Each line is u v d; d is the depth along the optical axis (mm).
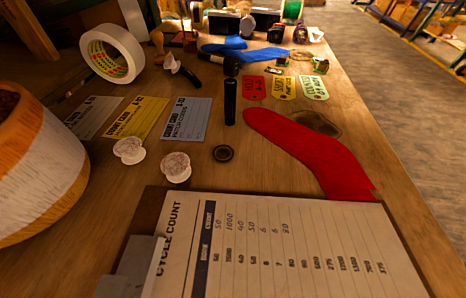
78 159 203
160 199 225
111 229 204
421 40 3073
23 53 563
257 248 189
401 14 3318
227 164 265
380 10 3918
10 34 320
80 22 545
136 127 314
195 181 246
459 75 2243
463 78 2210
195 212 214
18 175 147
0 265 181
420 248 195
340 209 218
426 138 1520
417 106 1820
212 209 216
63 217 213
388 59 2554
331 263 181
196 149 284
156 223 206
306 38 566
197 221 207
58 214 190
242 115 341
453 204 1136
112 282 159
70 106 354
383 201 227
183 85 410
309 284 170
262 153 280
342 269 178
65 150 186
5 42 621
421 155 1397
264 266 179
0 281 172
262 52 530
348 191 235
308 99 378
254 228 202
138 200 227
